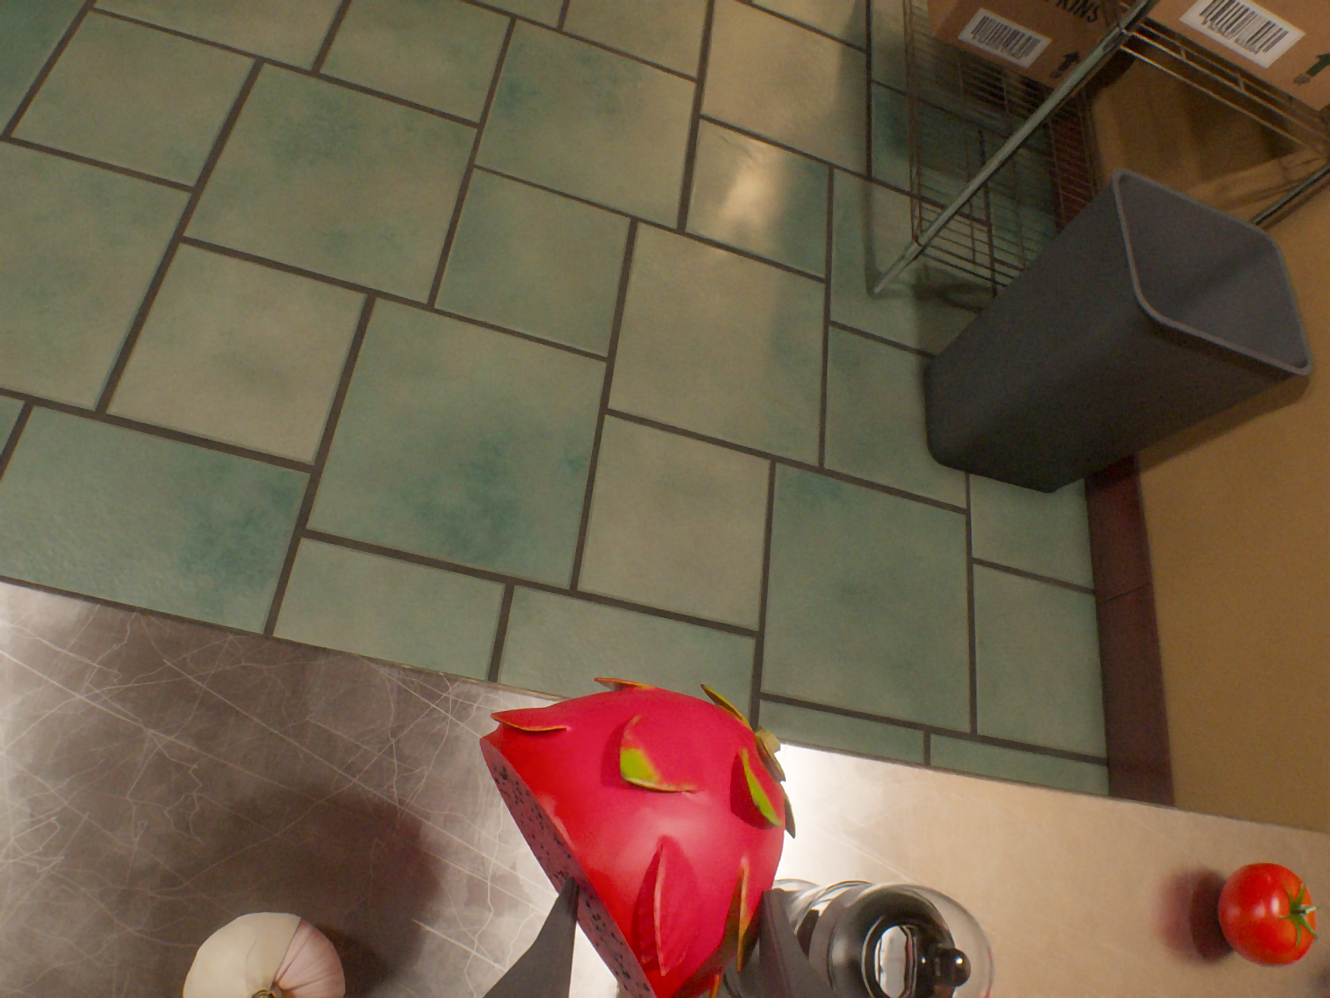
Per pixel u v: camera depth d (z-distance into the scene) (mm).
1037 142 2308
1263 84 1644
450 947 381
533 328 1588
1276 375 1366
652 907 214
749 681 1468
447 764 410
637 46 1950
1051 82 2088
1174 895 509
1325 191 1464
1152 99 1950
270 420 1374
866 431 1743
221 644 398
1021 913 473
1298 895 482
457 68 1762
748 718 1444
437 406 1474
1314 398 1408
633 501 1523
